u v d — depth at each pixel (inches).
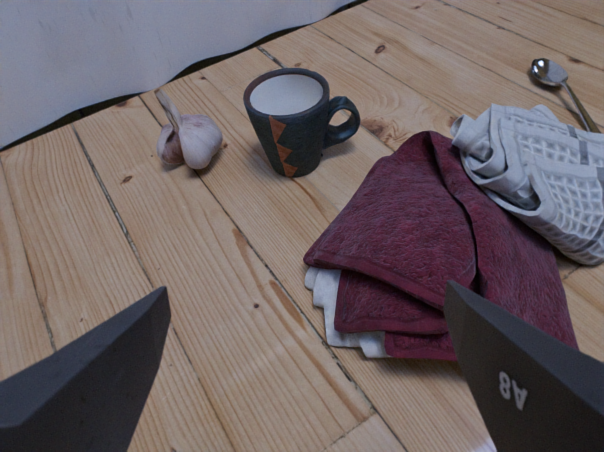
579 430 2.89
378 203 11.32
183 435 9.78
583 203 10.36
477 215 9.99
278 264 12.53
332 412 9.78
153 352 4.43
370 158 15.01
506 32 19.41
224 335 11.26
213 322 11.53
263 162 15.42
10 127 17.40
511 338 3.59
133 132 17.33
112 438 3.75
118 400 3.82
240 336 11.19
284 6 20.86
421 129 15.73
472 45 18.99
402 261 9.54
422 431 9.35
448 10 21.23
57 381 3.16
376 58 19.08
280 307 11.62
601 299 10.88
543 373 3.20
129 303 12.17
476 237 9.66
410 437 9.30
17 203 15.30
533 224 10.04
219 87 18.82
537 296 9.71
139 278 12.69
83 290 12.61
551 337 3.59
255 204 14.14
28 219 14.73
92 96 18.72
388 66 18.58
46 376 3.22
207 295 12.09
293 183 14.59
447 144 12.32
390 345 9.42
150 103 18.54
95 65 17.92
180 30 19.09
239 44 20.61
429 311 9.22
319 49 20.05
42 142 17.50
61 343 11.57
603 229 10.49
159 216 14.22
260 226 13.52
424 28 20.34
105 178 15.70
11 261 13.59
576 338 10.31
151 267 12.91
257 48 20.67
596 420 2.73
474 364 4.19
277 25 21.38
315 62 19.36
